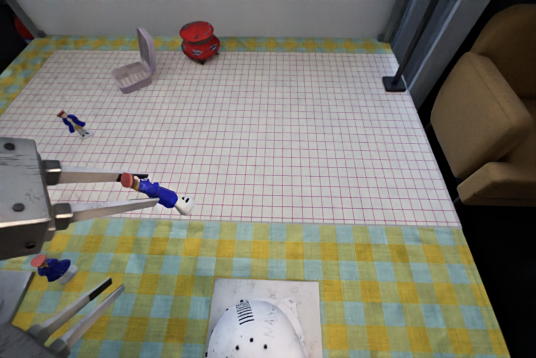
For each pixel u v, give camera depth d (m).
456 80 1.199
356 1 0.787
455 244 0.496
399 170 0.589
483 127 1.041
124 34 0.899
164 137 0.646
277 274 0.469
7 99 0.729
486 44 1.083
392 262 0.479
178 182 0.575
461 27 1.146
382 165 0.597
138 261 0.482
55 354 0.254
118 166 0.599
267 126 0.664
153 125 0.669
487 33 1.071
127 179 0.250
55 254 0.490
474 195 1.108
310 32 0.874
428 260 0.480
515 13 1.001
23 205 0.168
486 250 1.270
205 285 0.459
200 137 0.646
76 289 0.456
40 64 0.817
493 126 0.994
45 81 0.769
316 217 0.528
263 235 0.509
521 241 1.293
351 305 0.440
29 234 0.174
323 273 0.469
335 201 0.547
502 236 1.308
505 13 1.024
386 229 0.514
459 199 1.240
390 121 0.672
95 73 0.789
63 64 0.815
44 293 0.453
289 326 0.197
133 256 0.487
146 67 0.750
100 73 0.789
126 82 0.726
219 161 0.605
